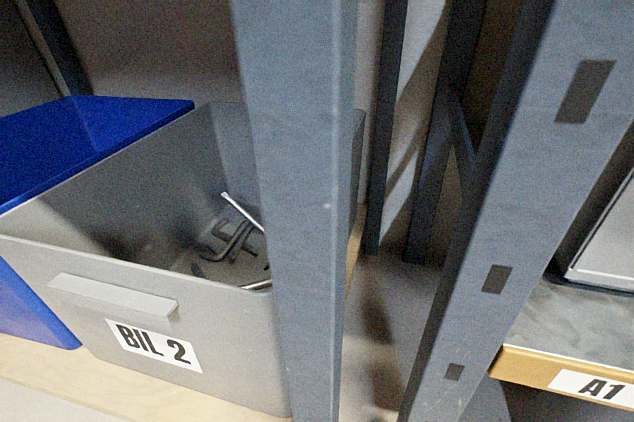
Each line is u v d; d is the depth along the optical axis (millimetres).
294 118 97
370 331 576
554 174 137
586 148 128
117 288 265
